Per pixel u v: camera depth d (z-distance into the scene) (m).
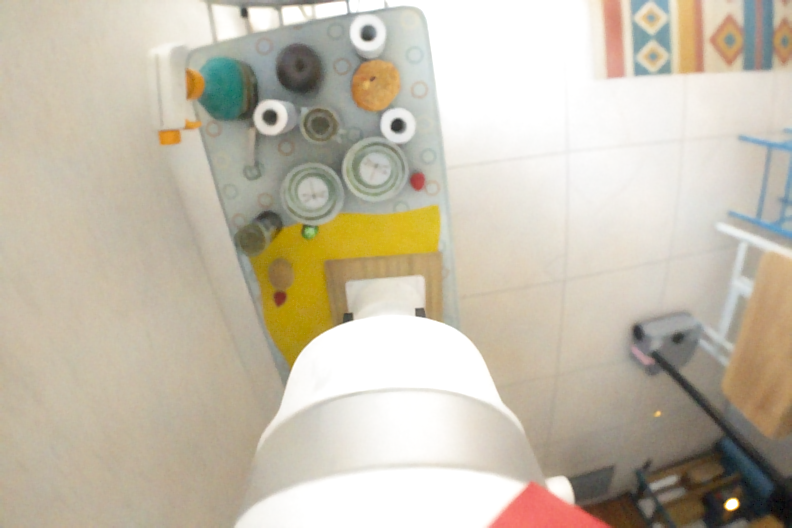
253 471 0.073
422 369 0.100
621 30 1.194
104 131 0.349
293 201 0.540
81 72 0.314
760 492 1.777
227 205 0.549
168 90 0.283
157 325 0.403
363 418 0.068
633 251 1.563
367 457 0.059
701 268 1.618
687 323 1.597
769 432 1.134
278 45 0.465
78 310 0.288
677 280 1.638
